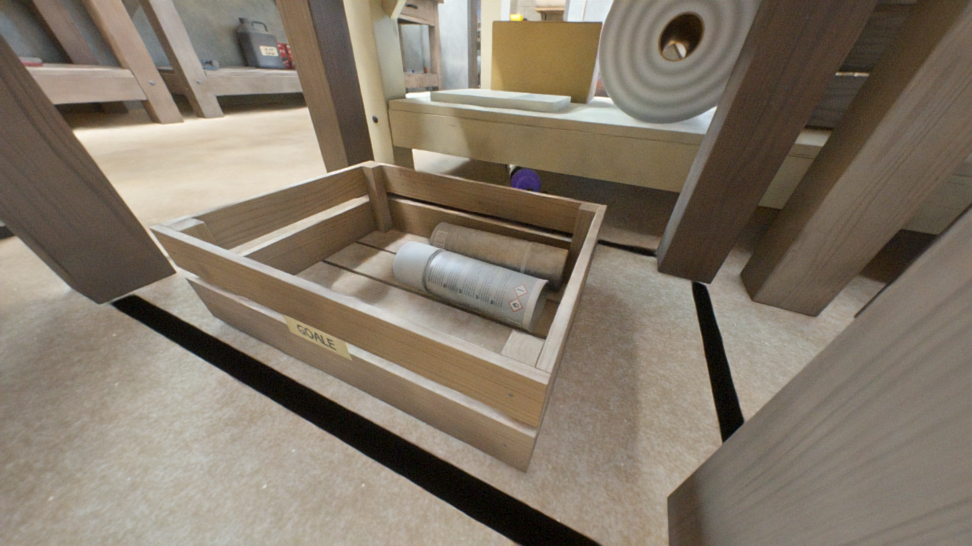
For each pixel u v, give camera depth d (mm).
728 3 436
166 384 283
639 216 678
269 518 205
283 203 378
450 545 197
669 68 500
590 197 767
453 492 222
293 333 270
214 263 258
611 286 448
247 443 243
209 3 1689
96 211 343
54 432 243
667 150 507
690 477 198
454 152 673
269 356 315
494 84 884
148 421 254
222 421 257
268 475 225
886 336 99
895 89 288
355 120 626
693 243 440
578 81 810
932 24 268
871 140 302
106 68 1170
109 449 235
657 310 407
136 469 225
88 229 341
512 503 218
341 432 254
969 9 242
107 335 328
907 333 93
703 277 460
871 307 107
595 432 264
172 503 209
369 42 615
